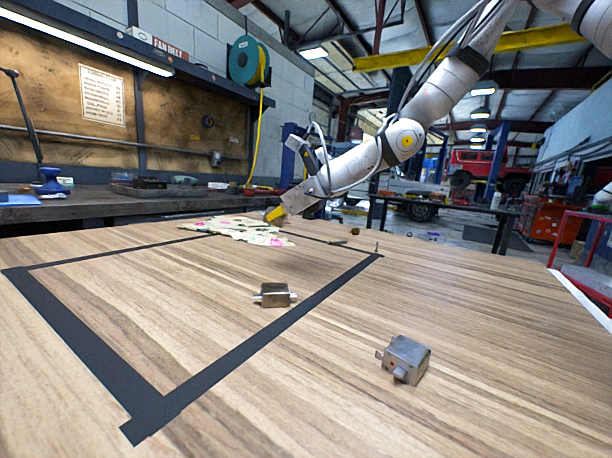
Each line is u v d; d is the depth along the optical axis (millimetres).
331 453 225
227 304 452
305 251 802
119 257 617
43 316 373
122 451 212
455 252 962
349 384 302
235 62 1937
